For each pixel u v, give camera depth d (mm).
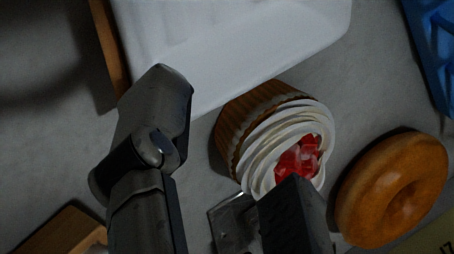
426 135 518
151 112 154
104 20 269
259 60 324
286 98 381
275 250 178
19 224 359
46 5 293
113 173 142
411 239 599
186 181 417
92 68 327
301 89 430
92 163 363
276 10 336
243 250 502
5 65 299
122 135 153
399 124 525
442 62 471
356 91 466
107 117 350
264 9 334
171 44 313
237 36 327
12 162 332
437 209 616
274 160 372
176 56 317
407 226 550
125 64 289
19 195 347
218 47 323
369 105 485
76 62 320
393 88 490
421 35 446
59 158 348
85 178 367
